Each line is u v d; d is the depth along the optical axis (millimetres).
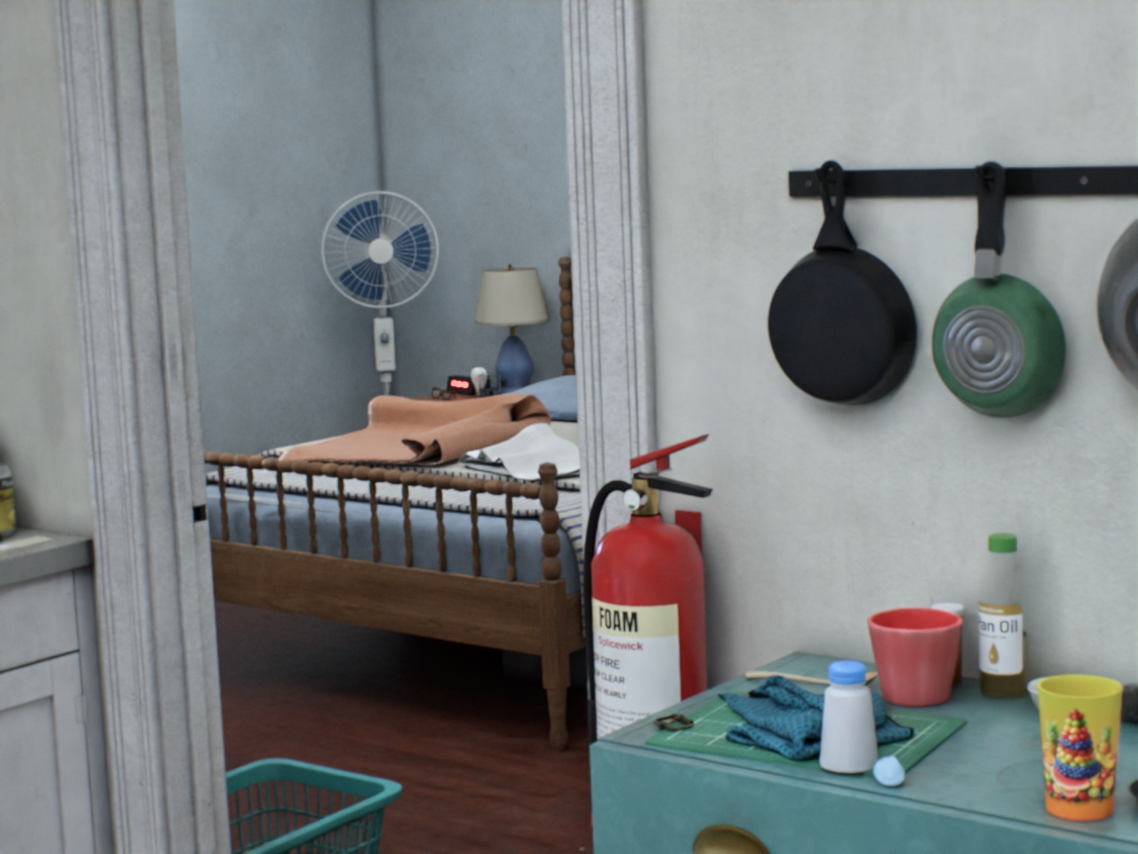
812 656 2617
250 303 7487
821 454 2581
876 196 2481
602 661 2634
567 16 2703
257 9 7425
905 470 2511
